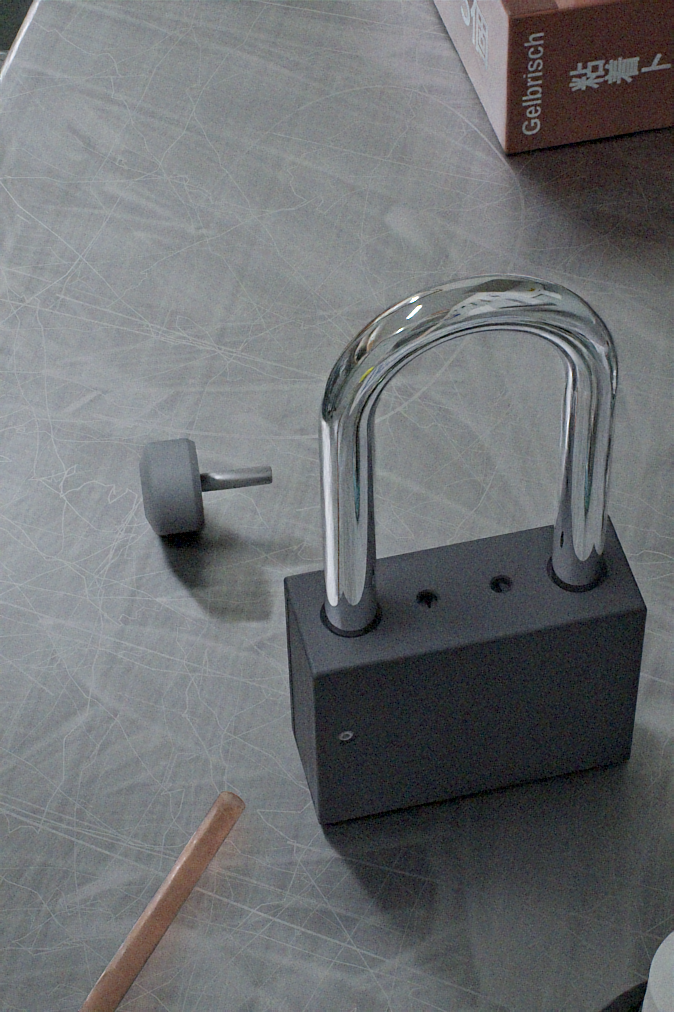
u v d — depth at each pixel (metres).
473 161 0.650
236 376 0.600
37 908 0.502
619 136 0.656
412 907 0.501
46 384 0.600
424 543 0.564
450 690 0.490
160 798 0.520
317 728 0.489
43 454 0.585
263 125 0.661
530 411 0.590
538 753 0.513
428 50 0.681
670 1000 0.421
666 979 0.423
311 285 0.620
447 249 0.628
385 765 0.503
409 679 0.485
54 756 0.527
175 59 0.681
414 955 0.493
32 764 0.526
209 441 0.586
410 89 0.670
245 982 0.490
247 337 0.609
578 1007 0.484
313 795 0.513
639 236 0.630
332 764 0.499
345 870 0.507
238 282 0.622
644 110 0.650
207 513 0.572
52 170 0.652
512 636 0.483
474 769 0.512
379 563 0.495
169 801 0.519
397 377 0.599
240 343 0.607
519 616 0.486
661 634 0.545
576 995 0.486
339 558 0.468
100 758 0.527
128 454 0.584
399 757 0.503
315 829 0.514
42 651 0.546
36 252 0.631
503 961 0.492
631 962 0.491
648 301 0.614
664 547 0.562
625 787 0.519
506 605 0.487
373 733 0.495
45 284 0.623
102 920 0.500
